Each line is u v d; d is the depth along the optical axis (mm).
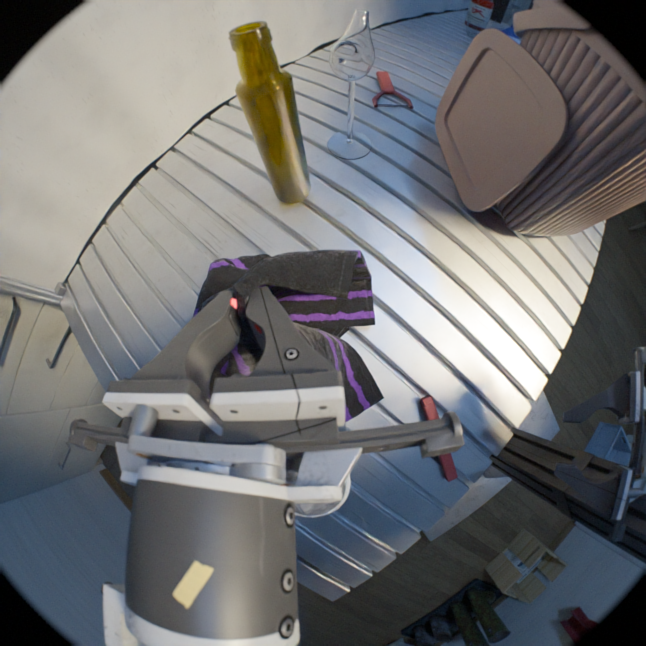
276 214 320
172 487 54
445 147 308
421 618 793
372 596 852
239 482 60
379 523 265
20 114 102
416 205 312
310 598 868
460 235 303
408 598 836
